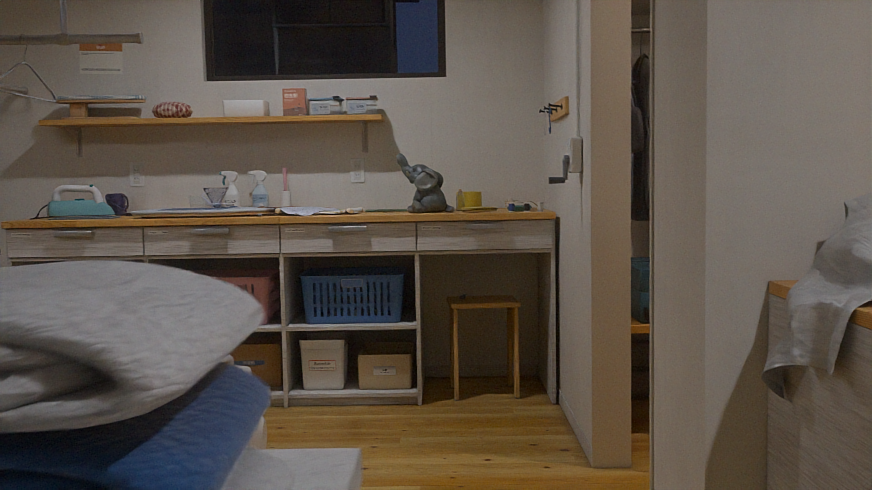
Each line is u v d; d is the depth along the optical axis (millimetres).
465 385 4295
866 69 1677
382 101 4386
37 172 4431
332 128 4399
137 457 270
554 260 3877
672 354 1971
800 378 1564
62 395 266
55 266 361
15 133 4416
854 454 1364
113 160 4422
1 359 259
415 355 4486
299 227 3861
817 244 1704
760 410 1731
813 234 1703
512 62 4364
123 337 267
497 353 4481
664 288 2032
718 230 1704
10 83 4397
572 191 3457
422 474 3024
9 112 4408
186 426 304
